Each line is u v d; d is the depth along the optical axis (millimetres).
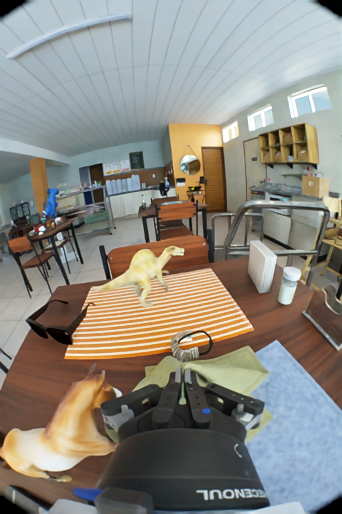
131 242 3311
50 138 2841
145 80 1640
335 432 61
